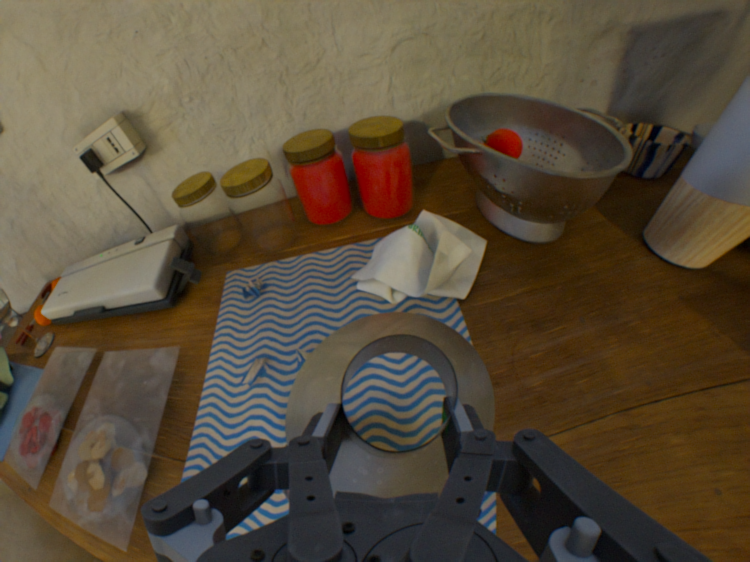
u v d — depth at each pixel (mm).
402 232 237
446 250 198
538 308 140
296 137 351
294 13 256
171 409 318
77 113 441
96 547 223
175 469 261
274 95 359
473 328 185
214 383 313
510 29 118
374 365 227
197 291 444
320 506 52
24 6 271
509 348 148
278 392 265
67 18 298
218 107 395
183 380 340
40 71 377
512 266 182
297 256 378
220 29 298
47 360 552
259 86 354
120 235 671
